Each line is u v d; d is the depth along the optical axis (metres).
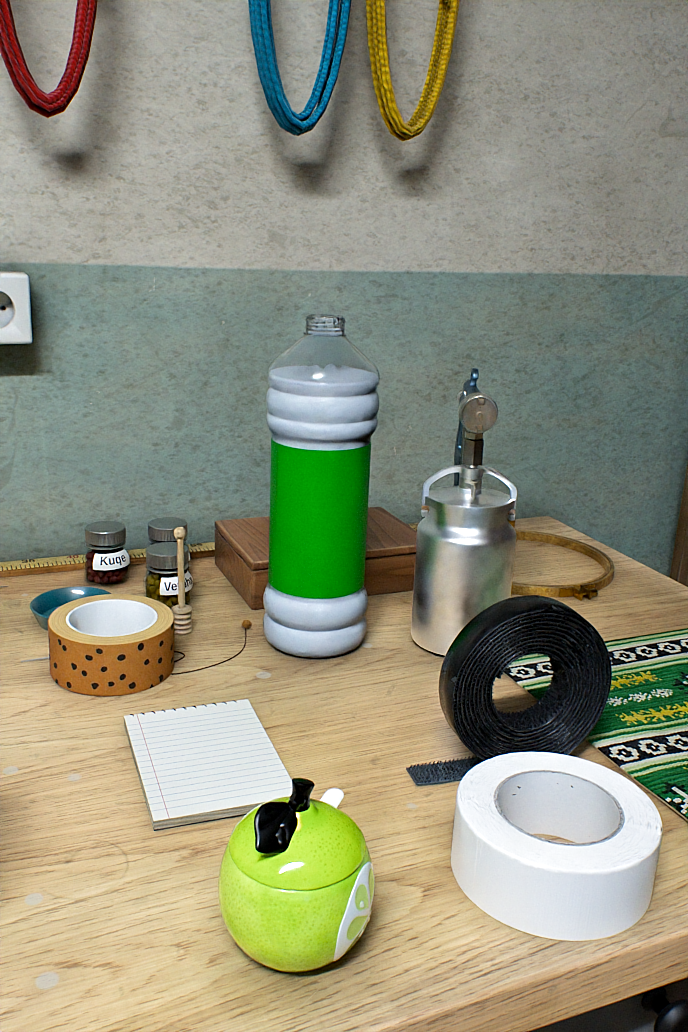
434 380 1.251
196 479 1.164
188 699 0.828
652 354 1.377
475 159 1.179
